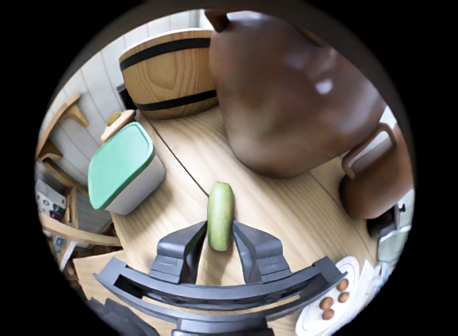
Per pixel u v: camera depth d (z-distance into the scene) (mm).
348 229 125
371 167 82
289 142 83
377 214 66
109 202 84
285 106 57
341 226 131
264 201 156
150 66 111
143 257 102
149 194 147
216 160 186
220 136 215
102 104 205
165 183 160
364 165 100
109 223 532
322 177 183
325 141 63
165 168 173
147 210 137
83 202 295
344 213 146
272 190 165
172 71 134
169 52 100
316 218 142
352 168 134
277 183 171
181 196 152
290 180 175
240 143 137
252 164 159
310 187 170
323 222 138
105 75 134
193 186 161
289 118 63
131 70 105
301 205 154
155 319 66
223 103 105
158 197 148
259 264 52
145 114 230
